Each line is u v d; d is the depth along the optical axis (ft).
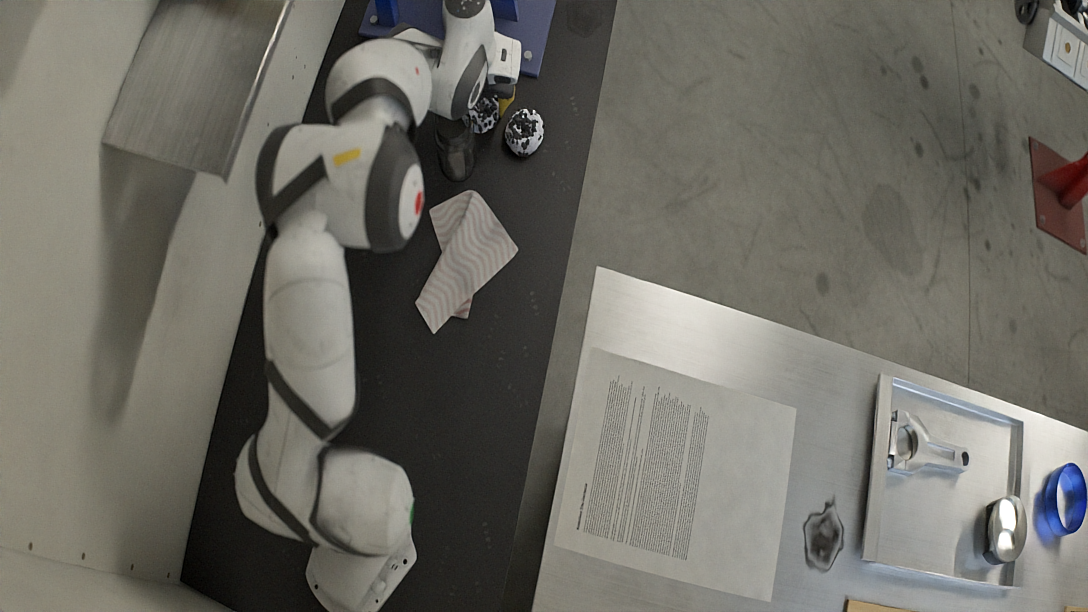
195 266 3.647
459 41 3.616
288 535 2.872
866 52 8.556
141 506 3.356
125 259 2.936
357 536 2.791
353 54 2.672
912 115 8.316
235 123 2.563
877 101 8.347
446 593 3.898
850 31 8.639
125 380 3.079
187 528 3.943
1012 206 8.008
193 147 2.537
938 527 3.961
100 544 2.954
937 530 3.956
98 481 2.906
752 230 7.813
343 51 4.848
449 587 3.907
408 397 4.198
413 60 2.923
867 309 7.579
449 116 3.756
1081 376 7.352
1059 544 3.894
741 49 8.477
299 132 2.610
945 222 7.905
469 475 4.081
